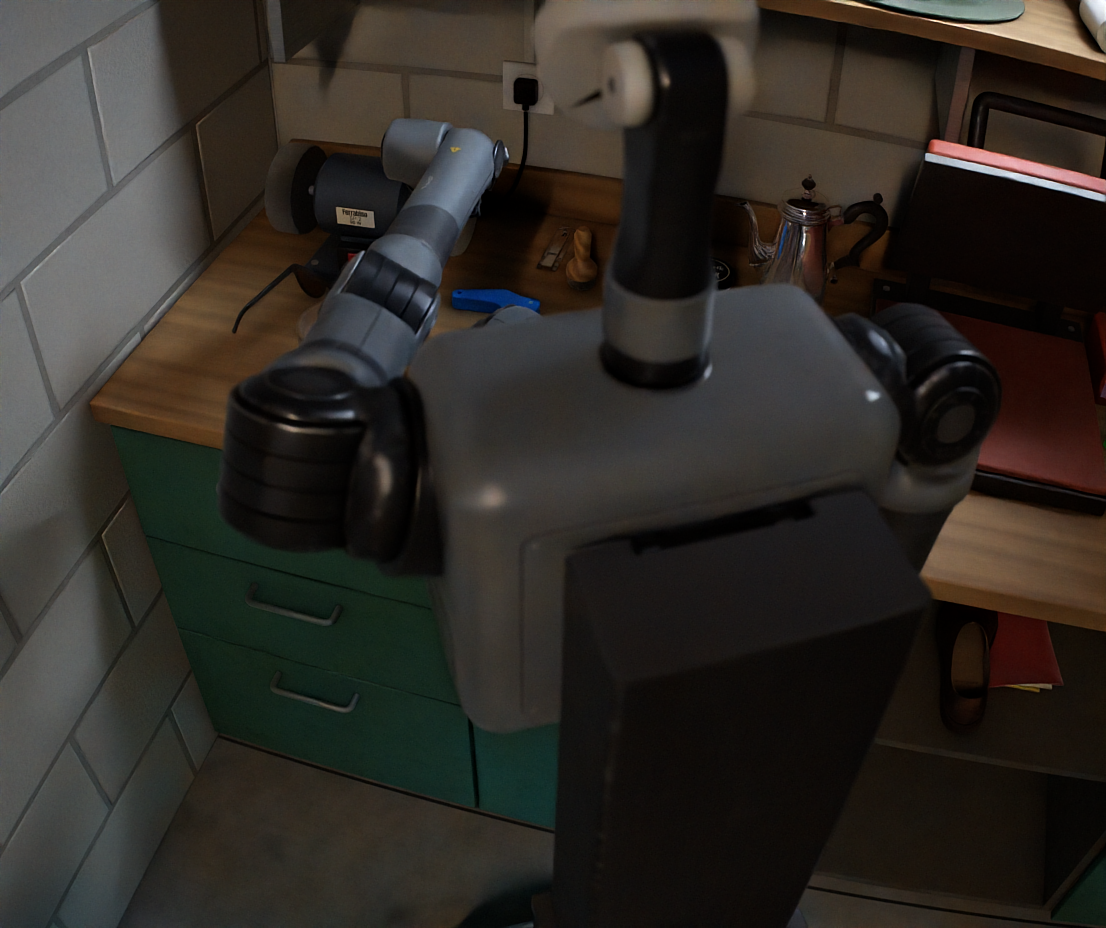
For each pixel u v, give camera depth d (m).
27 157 1.230
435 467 0.639
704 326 0.635
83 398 1.470
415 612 1.562
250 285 1.654
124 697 1.715
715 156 0.559
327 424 0.659
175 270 1.644
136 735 1.771
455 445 0.626
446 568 0.673
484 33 1.641
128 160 1.447
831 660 0.576
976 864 1.773
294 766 2.056
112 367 1.528
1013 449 1.331
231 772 2.039
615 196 1.749
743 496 0.643
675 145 0.548
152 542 1.645
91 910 1.675
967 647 1.641
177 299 1.668
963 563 1.245
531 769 1.756
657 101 0.535
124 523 1.638
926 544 0.825
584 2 0.535
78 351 1.435
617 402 0.645
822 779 0.672
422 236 1.046
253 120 1.770
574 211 1.788
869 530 0.605
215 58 1.600
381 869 1.899
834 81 1.535
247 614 1.695
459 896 1.863
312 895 1.853
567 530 0.621
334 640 1.669
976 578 1.227
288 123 1.845
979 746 1.528
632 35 0.558
